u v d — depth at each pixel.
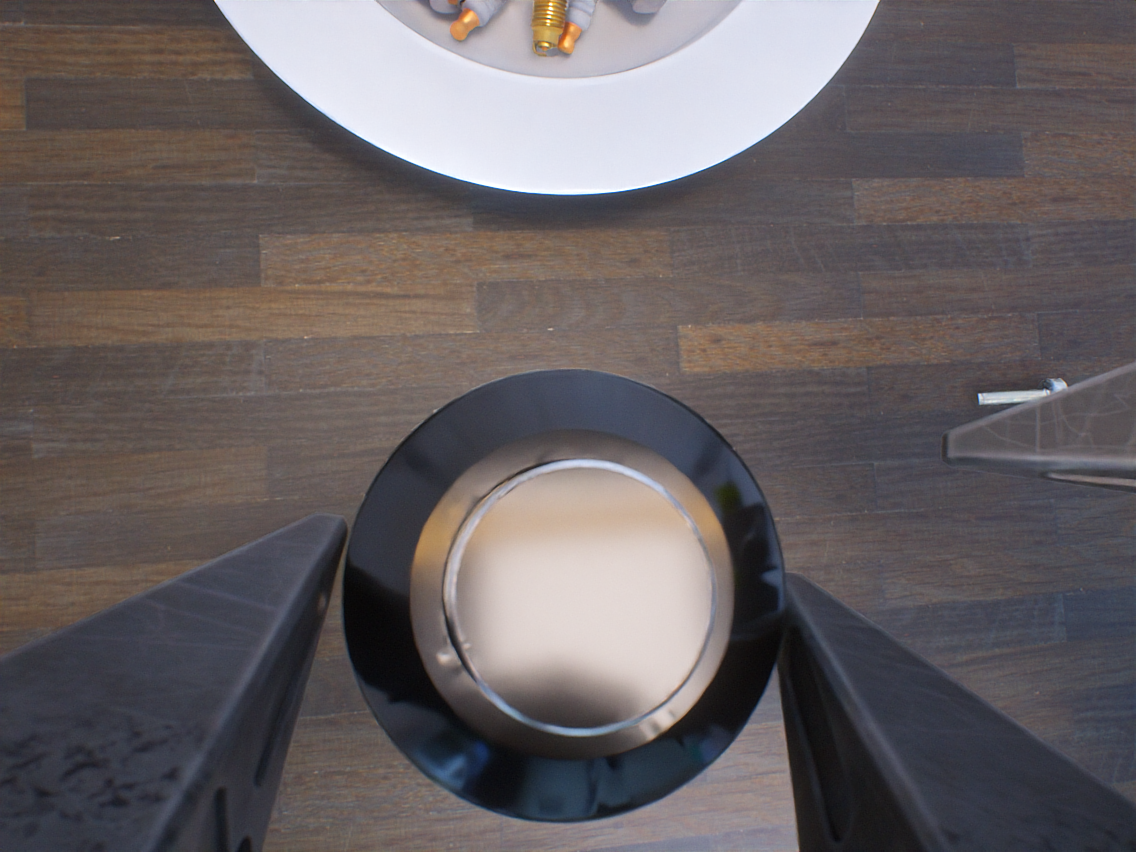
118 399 0.268
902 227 0.311
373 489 0.096
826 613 0.103
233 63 0.280
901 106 0.315
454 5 0.271
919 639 0.302
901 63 0.316
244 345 0.275
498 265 0.289
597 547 0.083
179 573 0.267
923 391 0.308
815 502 0.300
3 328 0.264
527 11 0.291
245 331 0.275
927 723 0.083
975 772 0.076
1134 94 0.330
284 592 0.088
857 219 0.309
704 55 0.270
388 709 0.092
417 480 0.094
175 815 0.058
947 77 0.318
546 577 0.082
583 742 0.089
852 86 0.312
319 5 0.252
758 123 0.267
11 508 0.261
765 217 0.304
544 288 0.290
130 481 0.267
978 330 0.313
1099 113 0.327
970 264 0.315
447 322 0.285
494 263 0.288
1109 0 0.331
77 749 0.062
